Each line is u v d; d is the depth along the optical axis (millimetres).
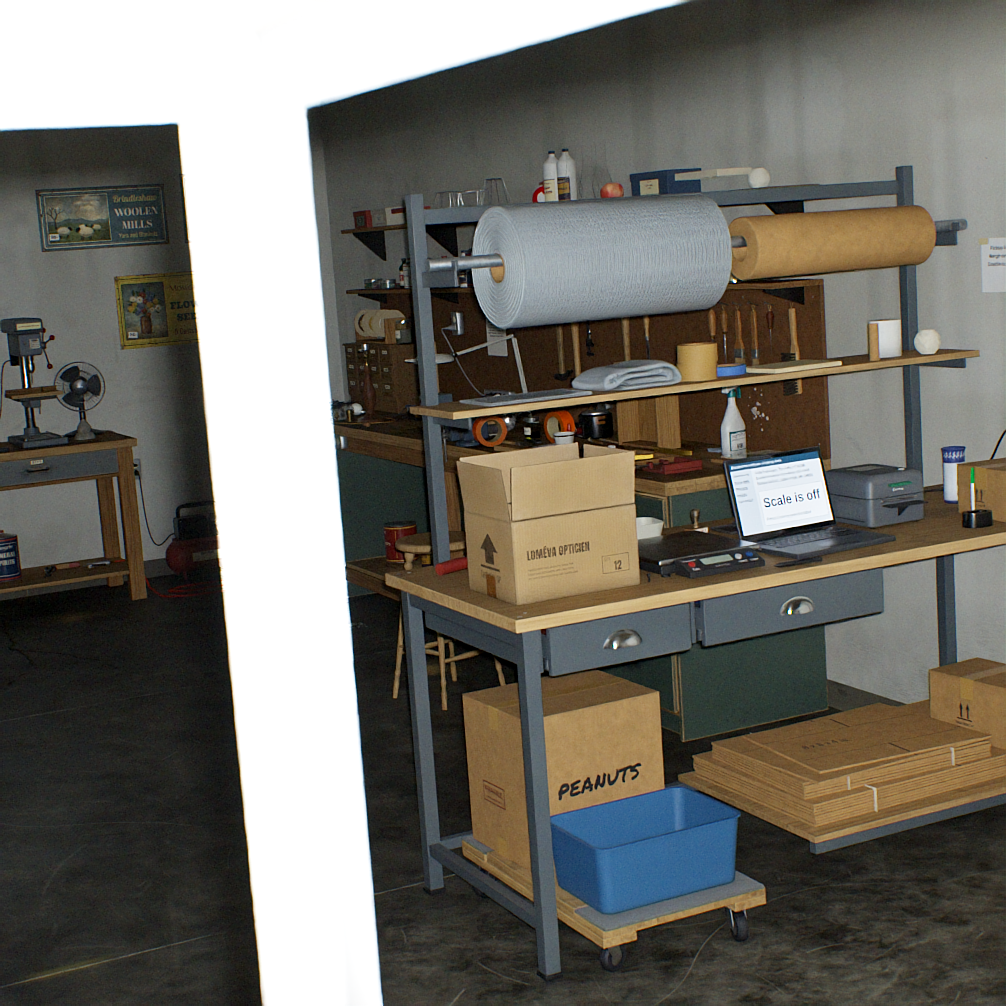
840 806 4520
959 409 5335
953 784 4695
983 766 4743
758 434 6288
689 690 5829
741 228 4656
